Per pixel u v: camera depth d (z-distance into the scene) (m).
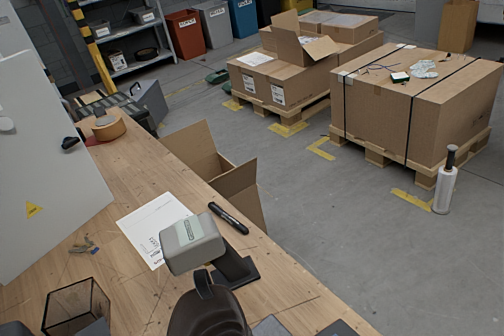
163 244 0.564
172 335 0.329
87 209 0.876
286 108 2.745
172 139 1.699
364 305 1.550
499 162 2.123
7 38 3.300
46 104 0.742
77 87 4.388
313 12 3.428
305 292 0.625
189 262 0.567
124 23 4.404
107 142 1.199
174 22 4.321
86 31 3.512
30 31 3.881
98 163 1.102
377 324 1.475
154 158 1.070
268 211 2.122
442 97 1.766
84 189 0.858
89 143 1.214
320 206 2.082
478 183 2.016
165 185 0.950
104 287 0.709
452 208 1.902
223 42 4.830
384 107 2.019
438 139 1.864
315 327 0.571
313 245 1.861
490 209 1.853
